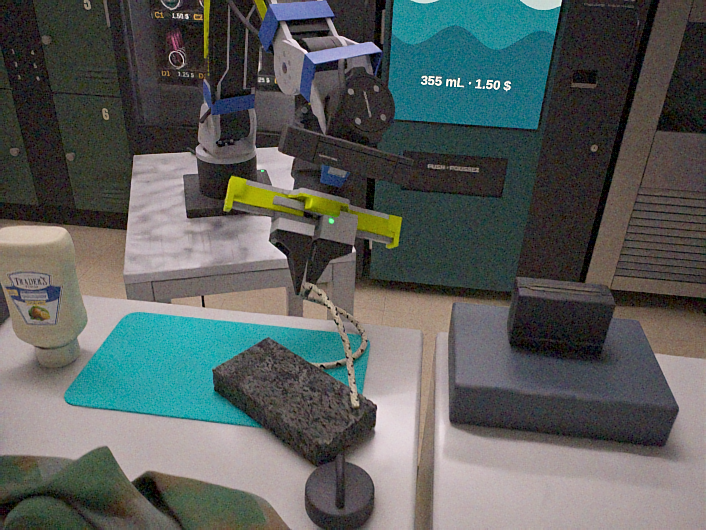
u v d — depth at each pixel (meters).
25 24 2.397
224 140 0.985
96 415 0.591
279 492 0.523
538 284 0.610
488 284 2.391
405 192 2.244
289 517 0.502
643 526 0.507
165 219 0.952
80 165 2.671
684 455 0.574
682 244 2.271
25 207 2.872
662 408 0.558
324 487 0.504
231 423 0.586
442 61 1.997
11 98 2.556
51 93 2.527
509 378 0.582
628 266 2.331
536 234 2.262
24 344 0.678
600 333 0.604
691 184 2.141
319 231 0.642
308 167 0.634
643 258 2.312
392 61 2.017
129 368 0.647
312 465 0.549
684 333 2.322
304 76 0.618
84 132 2.592
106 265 2.592
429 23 1.945
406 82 2.045
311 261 0.648
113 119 2.549
